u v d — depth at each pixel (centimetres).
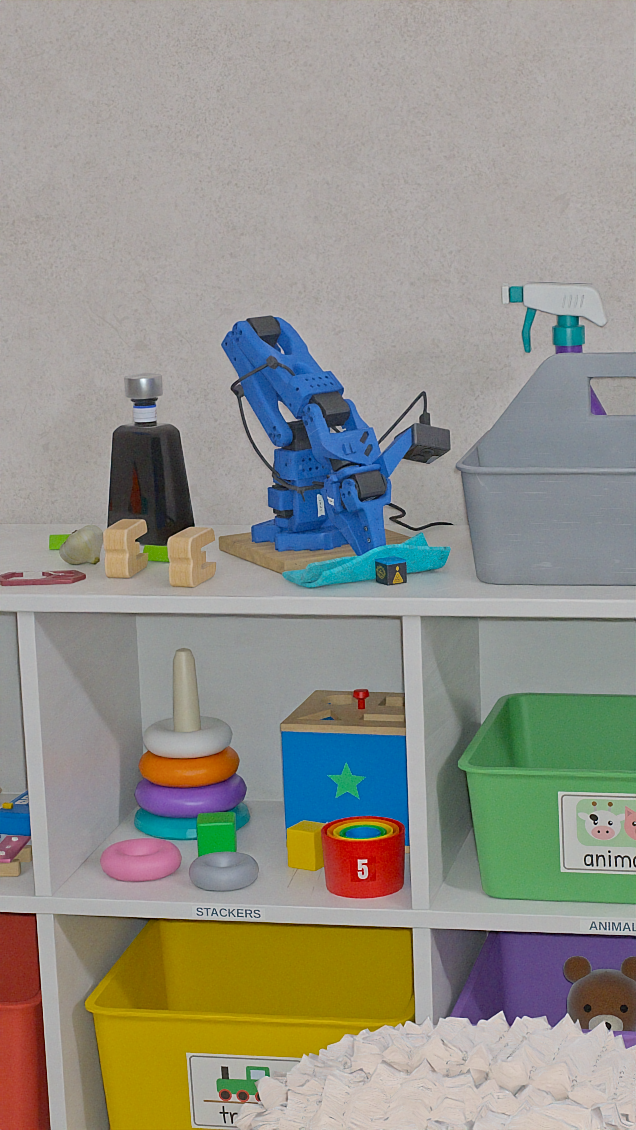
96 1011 263.9
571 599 242.3
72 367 288.0
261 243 280.6
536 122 271.6
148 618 289.4
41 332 288.0
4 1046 268.1
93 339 286.9
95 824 275.2
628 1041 252.8
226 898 258.4
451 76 272.5
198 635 288.5
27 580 257.7
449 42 271.8
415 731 249.1
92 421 288.8
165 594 251.2
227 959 291.2
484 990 272.3
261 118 277.8
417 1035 130.2
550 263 274.3
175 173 281.0
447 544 269.9
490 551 248.4
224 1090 263.8
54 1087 265.3
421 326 278.7
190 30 277.4
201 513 288.3
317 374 257.9
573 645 279.6
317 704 278.1
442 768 259.2
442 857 259.5
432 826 253.8
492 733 266.4
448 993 263.5
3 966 297.3
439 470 281.5
